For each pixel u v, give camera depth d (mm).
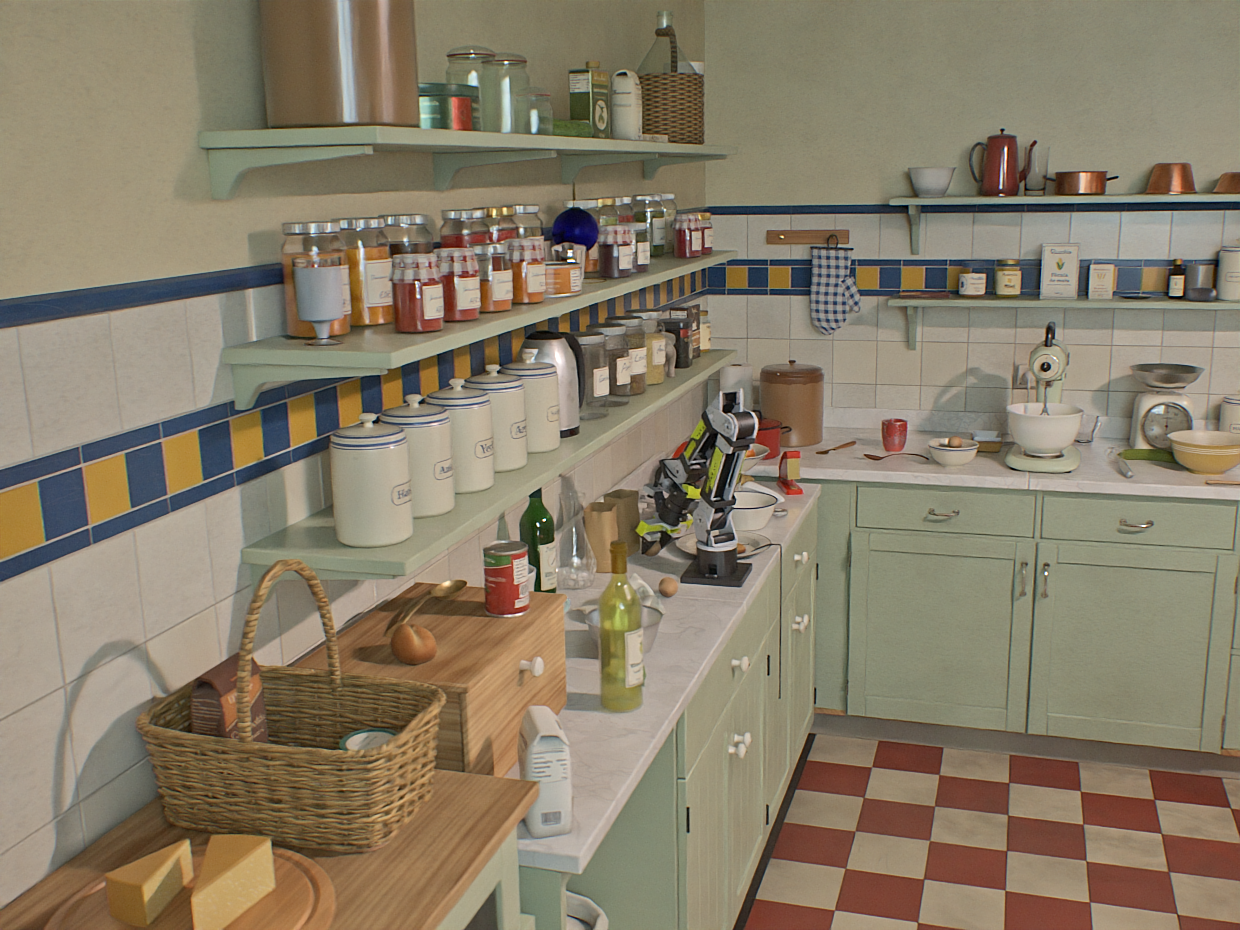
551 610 2099
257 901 1369
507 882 1608
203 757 1511
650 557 3111
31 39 1410
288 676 1704
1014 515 3709
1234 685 3637
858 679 3944
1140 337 4092
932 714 3900
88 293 1498
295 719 1717
